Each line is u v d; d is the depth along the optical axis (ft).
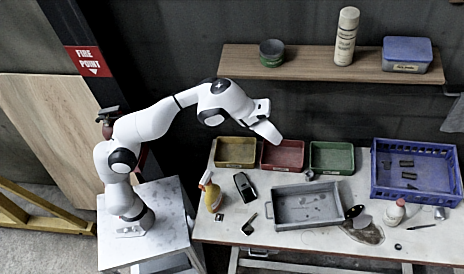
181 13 4.808
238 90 4.062
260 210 5.913
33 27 5.358
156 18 4.927
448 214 5.570
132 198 5.628
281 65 4.769
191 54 5.350
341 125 6.146
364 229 5.573
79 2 4.325
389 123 5.944
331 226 5.652
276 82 5.562
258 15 4.670
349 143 6.197
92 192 8.473
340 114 5.934
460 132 5.883
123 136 4.463
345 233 5.571
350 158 6.244
